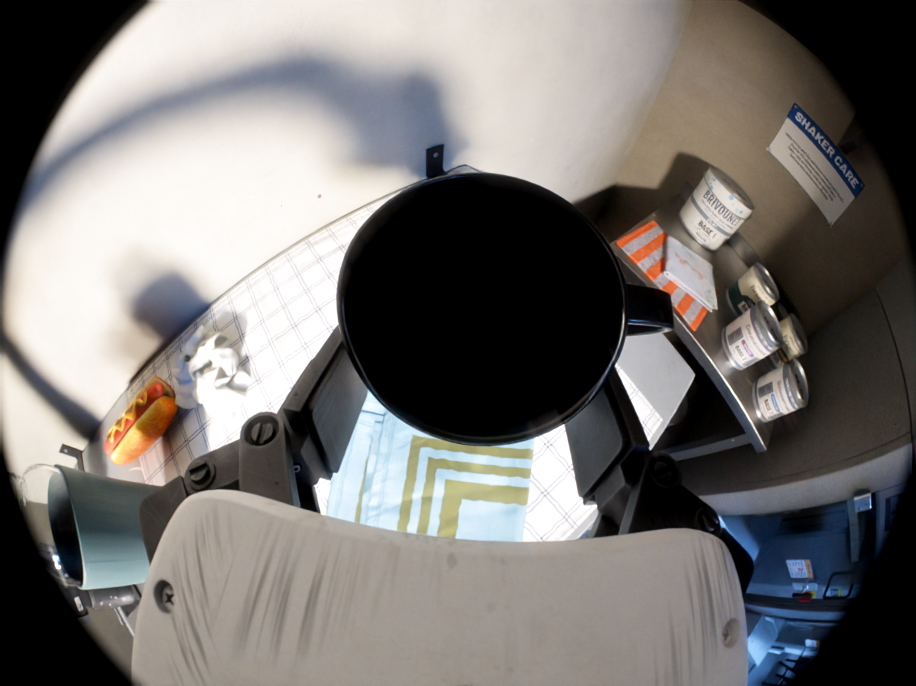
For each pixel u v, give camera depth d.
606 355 0.076
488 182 0.082
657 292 0.077
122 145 0.075
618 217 0.990
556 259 0.105
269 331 0.276
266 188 0.245
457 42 0.217
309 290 0.300
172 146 0.124
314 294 0.299
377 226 0.079
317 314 0.289
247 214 0.250
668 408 0.275
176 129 0.115
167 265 0.204
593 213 1.003
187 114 0.113
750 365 0.455
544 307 0.126
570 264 0.099
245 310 0.285
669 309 0.078
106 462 0.173
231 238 0.255
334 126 0.240
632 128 0.626
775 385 0.357
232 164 0.192
